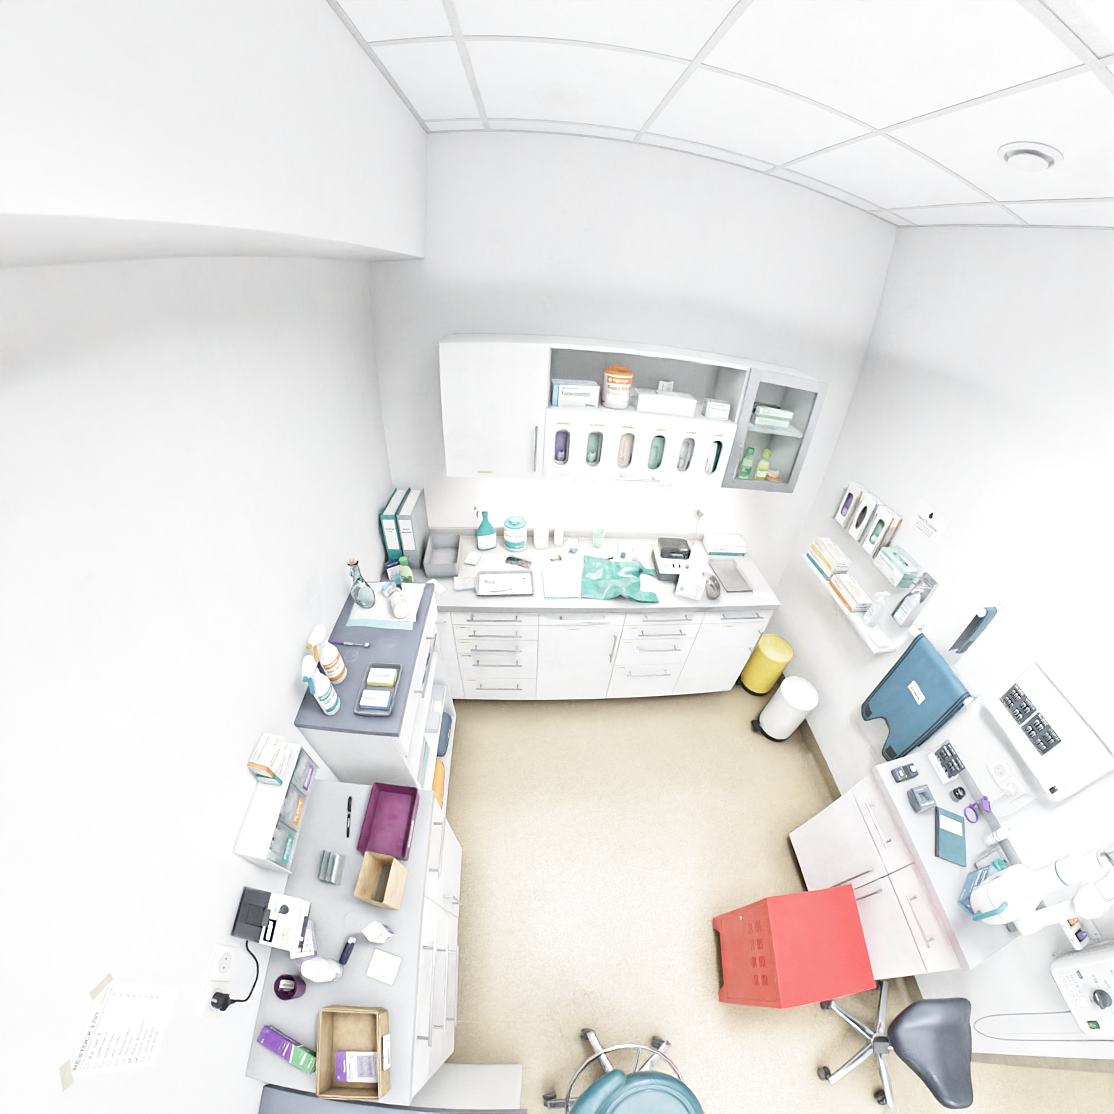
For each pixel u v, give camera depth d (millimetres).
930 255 1202
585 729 2338
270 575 997
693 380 1845
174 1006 368
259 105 348
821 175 1092
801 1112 732
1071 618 800
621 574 2102
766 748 2246
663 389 1754
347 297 1293
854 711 1874
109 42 129
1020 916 516
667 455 1748
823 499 2231
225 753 738
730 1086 859
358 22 443
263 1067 461
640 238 1449
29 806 266
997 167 556
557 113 980
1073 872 444
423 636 1491
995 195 683
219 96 276
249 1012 536
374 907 862
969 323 1106
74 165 159
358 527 1651
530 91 827
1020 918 516
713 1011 1122
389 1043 571
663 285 1577
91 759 386
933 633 1414
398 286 1499
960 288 1103
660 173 1273
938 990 888
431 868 1070
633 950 1364
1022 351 906
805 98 628
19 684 289
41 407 313
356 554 1636
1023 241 779
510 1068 900
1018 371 940
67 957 240
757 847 1750
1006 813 908
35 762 291
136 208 241
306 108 453
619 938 1410
